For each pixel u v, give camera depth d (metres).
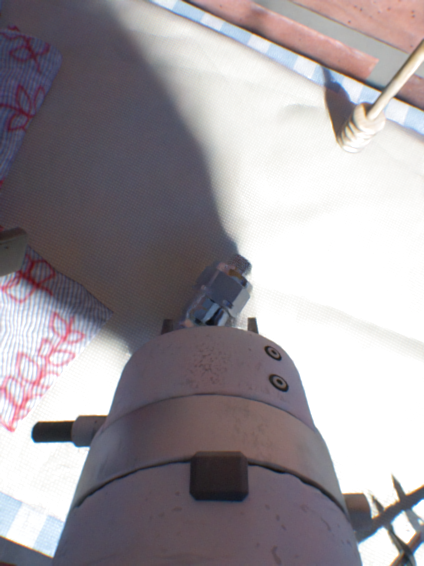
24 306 0.218
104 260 0.231
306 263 0.244
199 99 0.258
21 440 0.207
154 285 0.231
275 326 0.234
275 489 0.085
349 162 0.260
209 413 0.100
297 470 0.093
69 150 0.242
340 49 0.367
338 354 0.235
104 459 0.100
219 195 0.247
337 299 0.242
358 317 0.241
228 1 0.368
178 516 0.077
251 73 0.265
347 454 0.224
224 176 0.250
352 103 0.269
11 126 0.226
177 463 0.088
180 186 0.245
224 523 0.076
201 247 0.239
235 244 0.242
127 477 0.090
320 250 0.247
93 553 0.077
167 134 0.251
